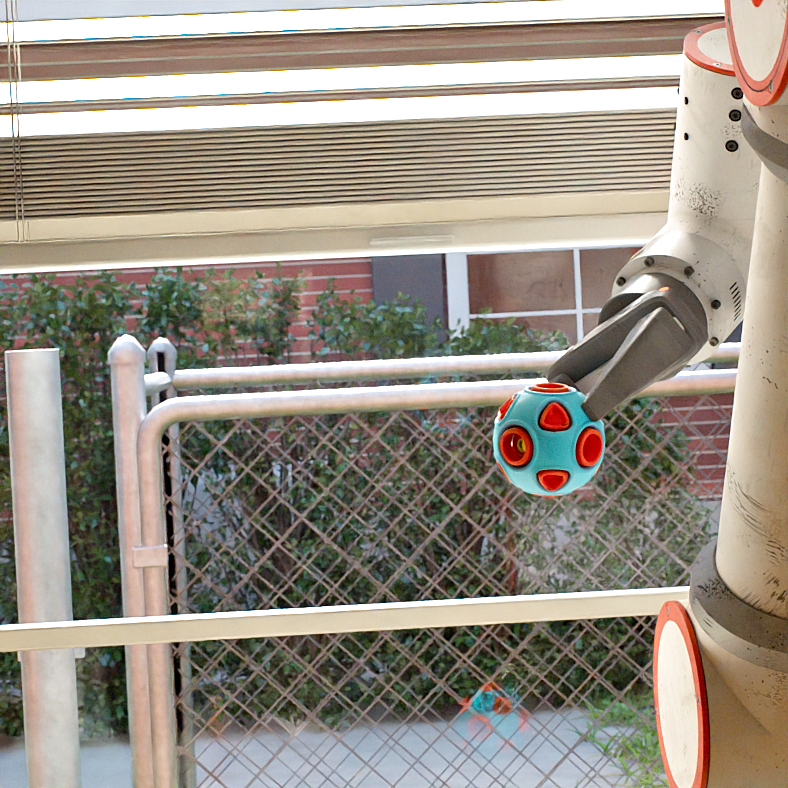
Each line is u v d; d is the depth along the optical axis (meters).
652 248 1.247
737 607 1.019
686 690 1.064
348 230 1.419
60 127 1.422
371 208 1.477
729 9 0.906
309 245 1.418
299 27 1.420
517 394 1.128
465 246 1.425
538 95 1.464
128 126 1.421
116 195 1.413
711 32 1.253
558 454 1.101
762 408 0.958
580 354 1.213
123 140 1.412
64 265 1.409
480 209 1.481
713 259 1.237
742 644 1.015
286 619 1.486
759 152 0.887
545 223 1.427
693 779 1.058
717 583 1.034
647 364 1.134
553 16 1.432
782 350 0.933
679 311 1.162
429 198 1.426
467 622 1.495
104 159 1.415
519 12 1.443
